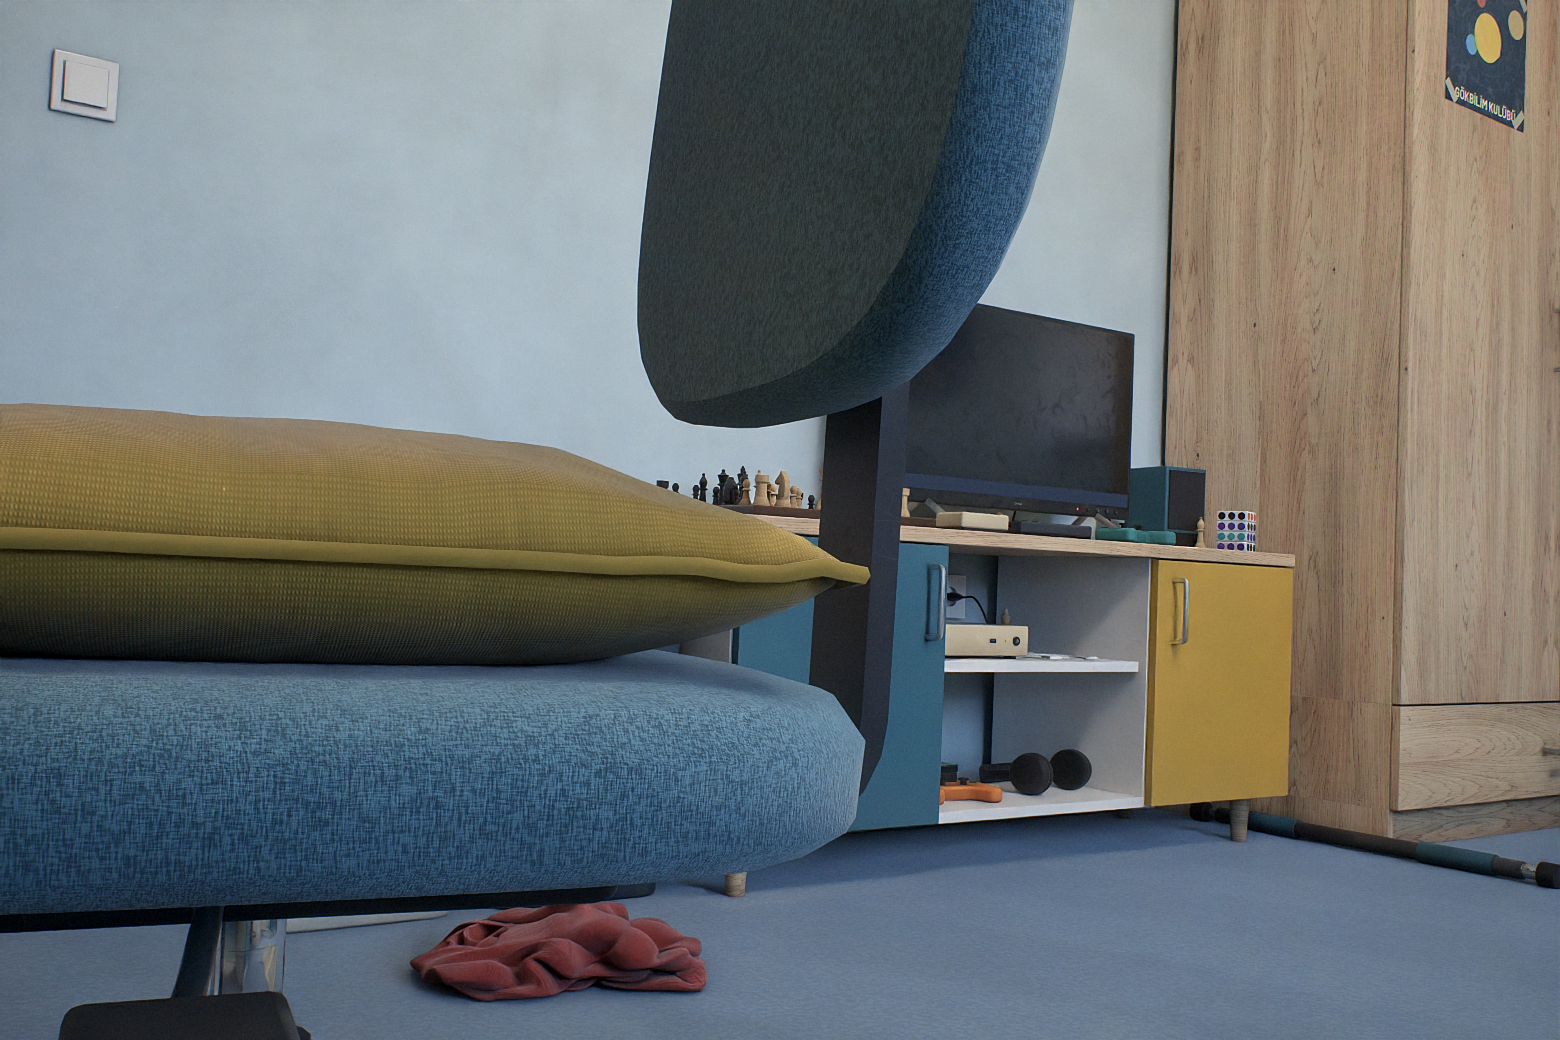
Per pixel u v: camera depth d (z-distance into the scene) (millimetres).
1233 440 3138
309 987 1612
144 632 454
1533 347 3099
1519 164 3075
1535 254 3109
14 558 423
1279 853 2739
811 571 502
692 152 805
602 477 524
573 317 2448
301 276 2184
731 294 716
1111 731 2700
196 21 2101
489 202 2362
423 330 2294
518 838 420
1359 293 2916
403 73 2281
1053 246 3115
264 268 2153
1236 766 2758
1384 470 2848
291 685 424
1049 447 2772
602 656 542
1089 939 1991
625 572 483
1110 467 2870
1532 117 3109
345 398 2220
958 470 2636
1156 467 2975
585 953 1652
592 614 493
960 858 2552
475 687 445
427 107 2303
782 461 2694
